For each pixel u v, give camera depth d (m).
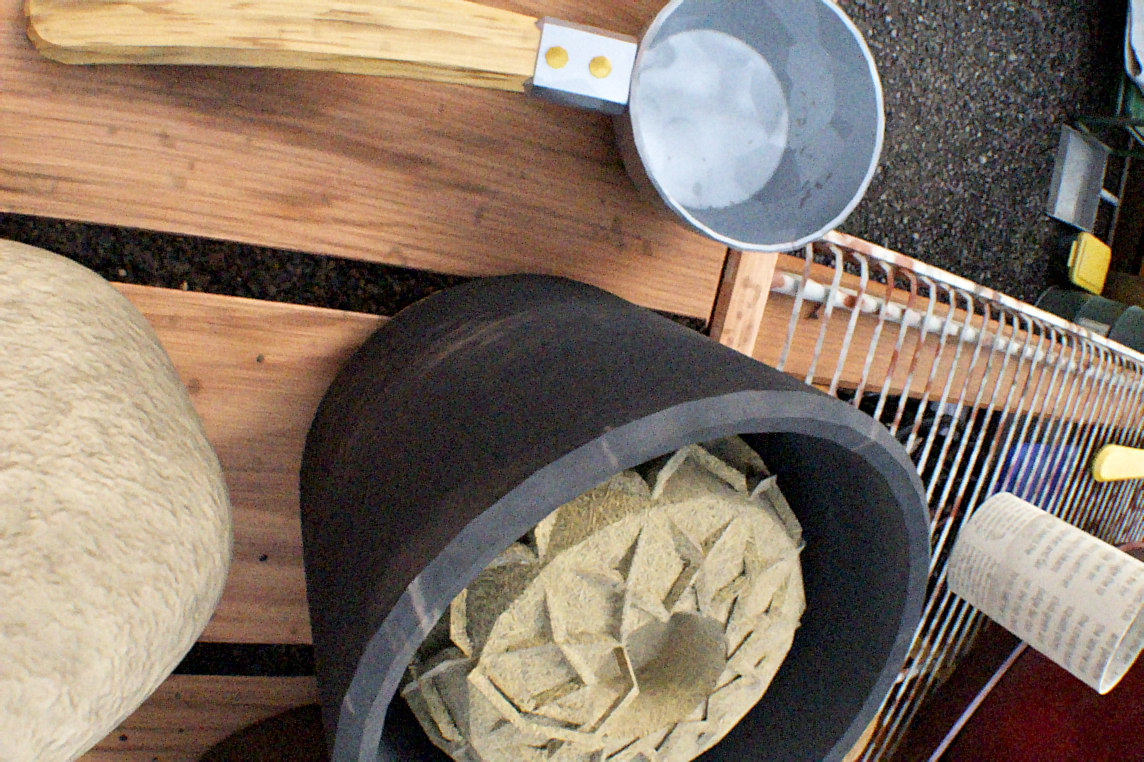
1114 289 1.649
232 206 0.119
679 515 0.089
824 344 0.213
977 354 0.238
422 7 0.103
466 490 0.068
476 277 0.145
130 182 0.109
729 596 0.094
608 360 0.083
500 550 0.066
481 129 0.135
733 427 0.072
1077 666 0.216
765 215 0.149
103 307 0.071
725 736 0.125
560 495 0.065
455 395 0.087
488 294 0.121
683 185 0.153
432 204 0.136
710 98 0.148
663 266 0.163
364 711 0.064
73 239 0.108
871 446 0.083
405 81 0.125
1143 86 1.285
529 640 0.084
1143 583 0.205
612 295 0.132
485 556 0.064
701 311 0.171
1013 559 0.248
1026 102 1.371
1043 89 1.389
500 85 0.112
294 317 0.131
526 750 0.090
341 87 0.121
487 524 0.064
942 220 1.349
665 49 0.142
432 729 0.097
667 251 0.162
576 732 0.086
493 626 0.082
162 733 0.144
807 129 0.148
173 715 0.144
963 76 1.249
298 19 0.099
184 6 0.093
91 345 0.063
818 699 0.117
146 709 0.140
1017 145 1.398
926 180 1.292
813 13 0.123
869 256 0.210
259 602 0.146
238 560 0.141
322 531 0.093
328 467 0.103
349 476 0.092
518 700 0.085
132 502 0.052
